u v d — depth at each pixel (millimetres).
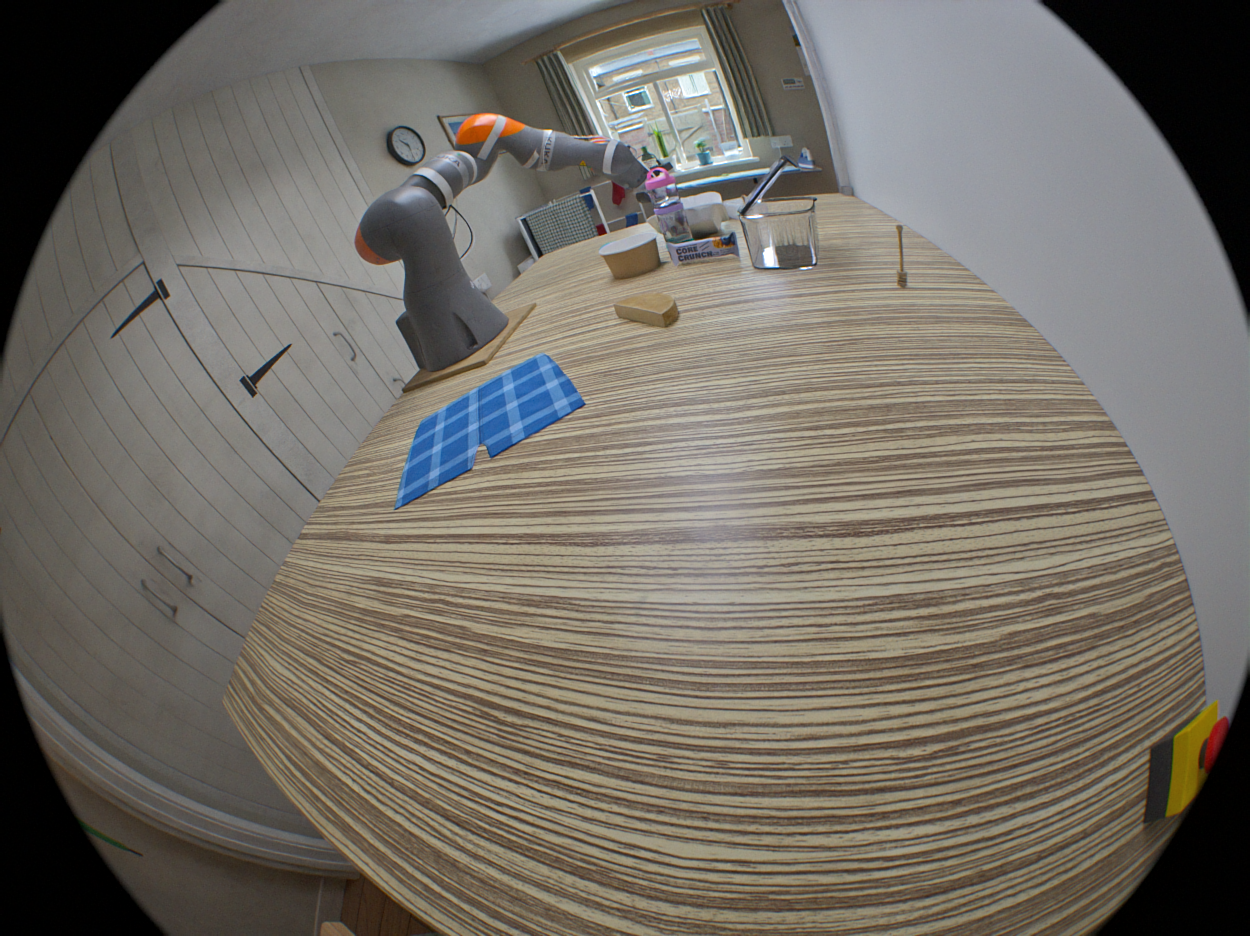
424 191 610
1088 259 173
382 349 1366
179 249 460
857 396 377
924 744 166
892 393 362
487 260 1966
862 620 237
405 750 270
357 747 281
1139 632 105
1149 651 89
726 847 170
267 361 892
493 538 414
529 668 298
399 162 1254
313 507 1084
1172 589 91
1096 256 156
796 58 1317
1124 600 129
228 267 667
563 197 2329
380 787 247
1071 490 209
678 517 353
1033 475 238
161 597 501
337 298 1129
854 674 216
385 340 1376
